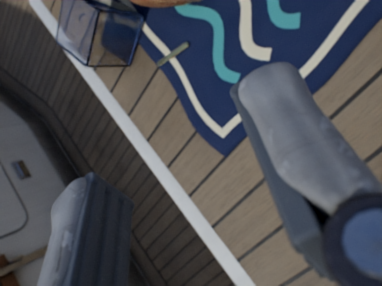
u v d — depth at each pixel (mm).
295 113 51
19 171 1459
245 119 57
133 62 478
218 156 413
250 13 360
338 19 309
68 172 1610
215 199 425
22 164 1492
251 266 407
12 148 1529
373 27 294
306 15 326
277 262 384
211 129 412
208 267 1227
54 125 1713
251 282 416
